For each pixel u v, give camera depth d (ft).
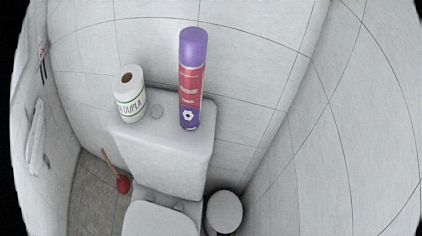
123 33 1.350
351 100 0.778
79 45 1.330
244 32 1.340
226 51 1.478
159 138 1.425
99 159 3.538
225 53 1.493
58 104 2.046
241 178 3.038
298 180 1.386
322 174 1.032
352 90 0.768
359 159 0.638
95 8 1.066
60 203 1.745
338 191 0.794
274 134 2.157
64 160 2.385
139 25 1.312
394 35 0.201
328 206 0.864
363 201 0.509
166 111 1.594
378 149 0.459
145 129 1.439
